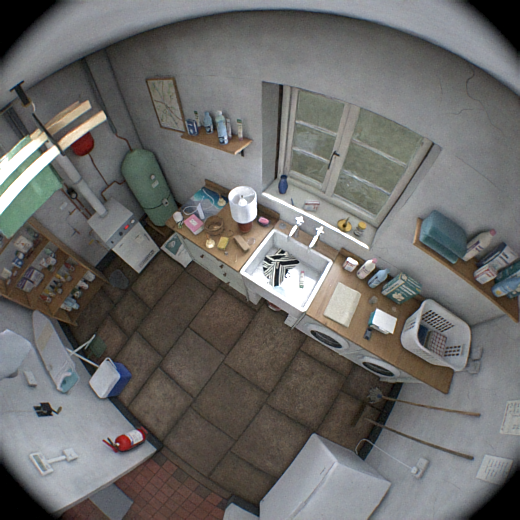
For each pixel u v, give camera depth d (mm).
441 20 100
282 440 1701
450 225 822
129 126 1900
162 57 1008
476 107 423
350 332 1392
